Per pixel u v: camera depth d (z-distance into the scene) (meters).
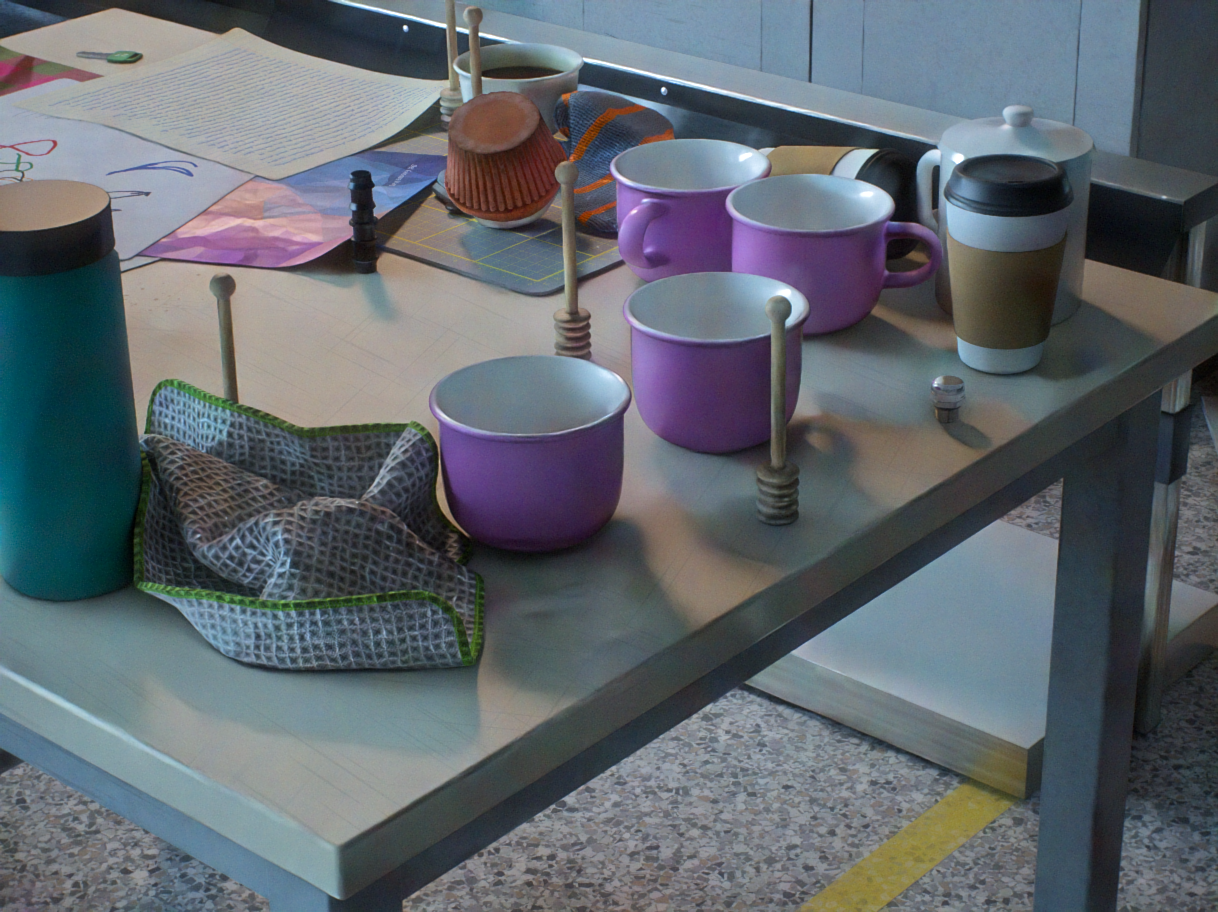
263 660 1.042
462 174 1.481
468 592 1.088
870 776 2.311
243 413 1.170
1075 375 1.307
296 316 1.400
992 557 2.559
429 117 1.713
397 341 1.364
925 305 1.398
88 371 1.062
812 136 2.345
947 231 1.296
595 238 1.495
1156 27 2.760
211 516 1.107
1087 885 1.533
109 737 1.010
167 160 1.632
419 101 1.710
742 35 3.114
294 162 1.626
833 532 1.151
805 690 2.396
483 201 1.483
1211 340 1.379
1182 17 2.800
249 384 1.315
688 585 1.107
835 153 1.443
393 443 1.162
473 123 1.480
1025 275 1.275
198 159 1.635
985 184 1.259
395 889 1.008
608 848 2.213
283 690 1.032
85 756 1.028
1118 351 1.335
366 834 0.938
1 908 2.146
